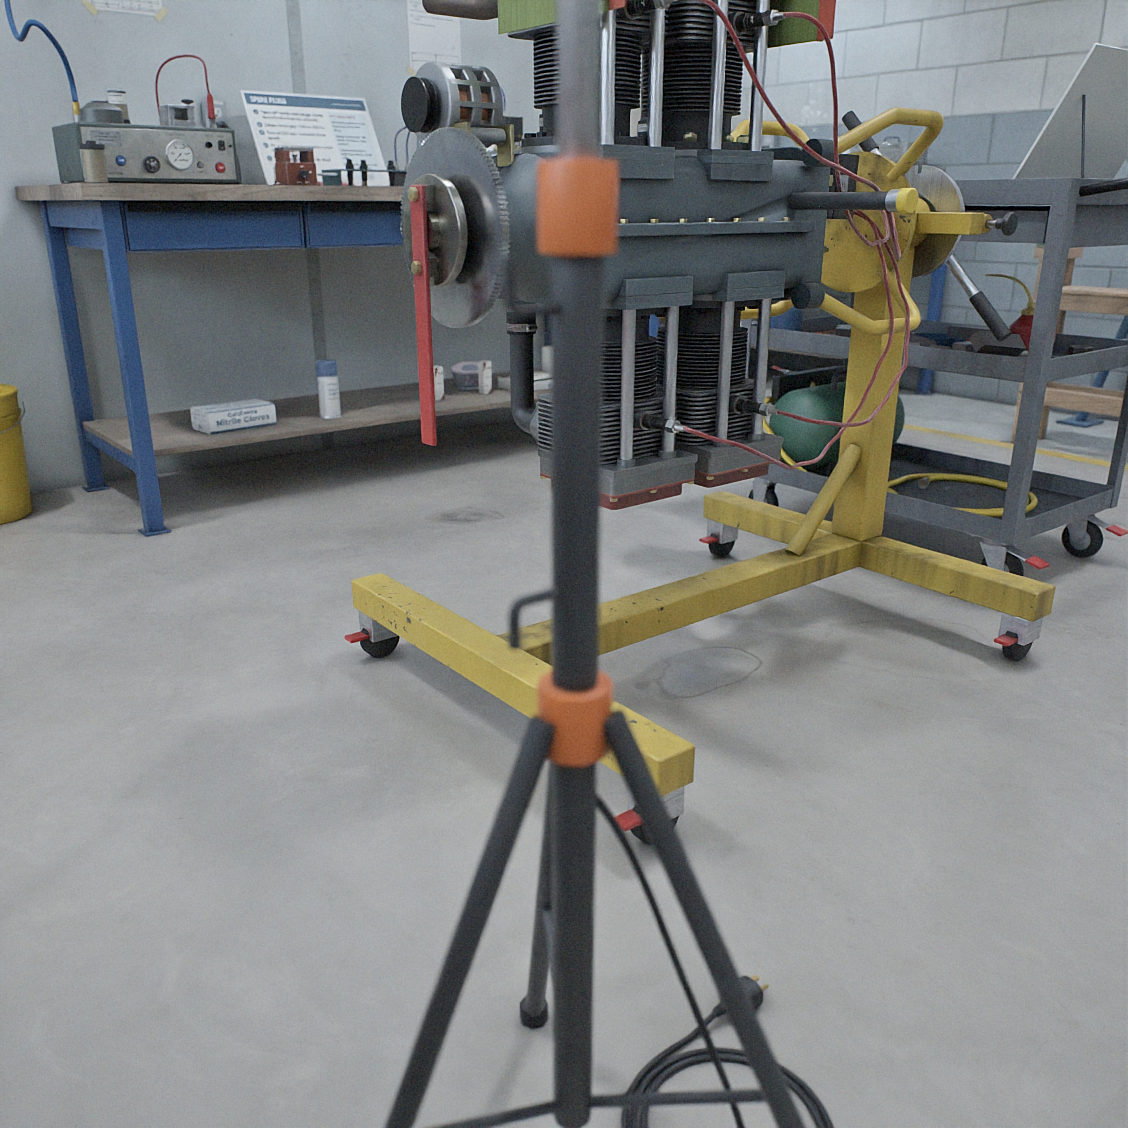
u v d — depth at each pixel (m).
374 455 3.651
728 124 1.624
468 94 1.457
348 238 2.909
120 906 1.312
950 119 4.517
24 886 1.350
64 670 1.973
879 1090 1.042
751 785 1.586
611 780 1.600
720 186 1.581
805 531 2.131
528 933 1.265
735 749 1.691
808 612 2.256
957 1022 1.128
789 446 2.759
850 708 1.828
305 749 1.689
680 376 1.770
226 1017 1.134
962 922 1.285
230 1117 1.010
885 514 2.967
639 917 1.293
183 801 1.542
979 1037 1.108
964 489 2.694
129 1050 1.090
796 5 1.563
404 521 2.897
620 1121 1.006
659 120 1.472
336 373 3.155
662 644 2.092
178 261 3.256
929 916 1.296
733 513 2.503
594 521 0.641
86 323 3.137
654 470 1.639
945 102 4.518
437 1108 1.020
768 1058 0.726
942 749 1.691
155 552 2.638
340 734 1.737
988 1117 1.011
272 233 2.770
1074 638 2.123
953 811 1.519
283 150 2.780
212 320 3.373
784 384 2.842
